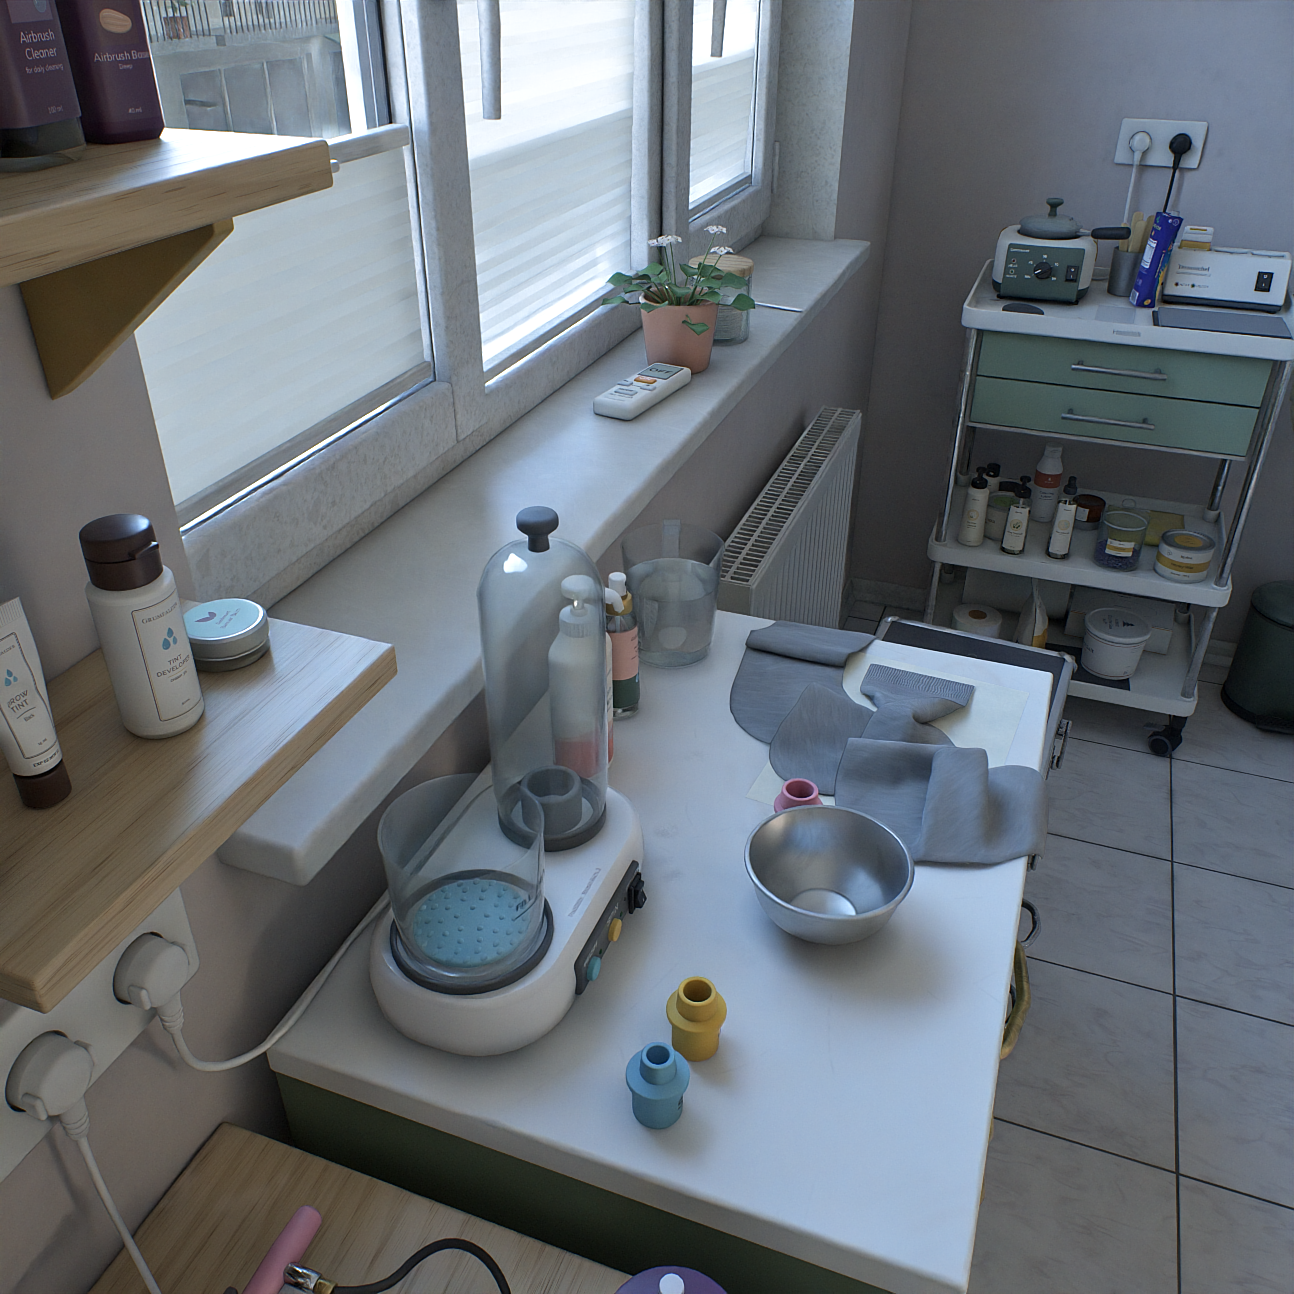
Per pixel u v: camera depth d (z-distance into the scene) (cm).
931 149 234.8
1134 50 214.3
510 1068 70.0
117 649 47.2
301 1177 70.3
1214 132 216.2
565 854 78.6
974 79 225.9
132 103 42.9
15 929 40.4
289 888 76.5
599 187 137.1
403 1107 69.4
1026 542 235.1
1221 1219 150.3
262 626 55.0
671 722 100.7
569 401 129.3
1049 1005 180.3
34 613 52.4
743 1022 73.0
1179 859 208.8
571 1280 65.0
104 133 42.6
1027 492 223.3
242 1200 69.1
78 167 38.9
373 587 92.5
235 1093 75.1
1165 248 206.4
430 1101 68.2
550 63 118.9
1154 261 208.1
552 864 77.8
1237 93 211.9
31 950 39.5
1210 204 222.1
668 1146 65.5
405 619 88.2
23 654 43.9
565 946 71.5
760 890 75.4
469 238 102.7
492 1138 67.6
